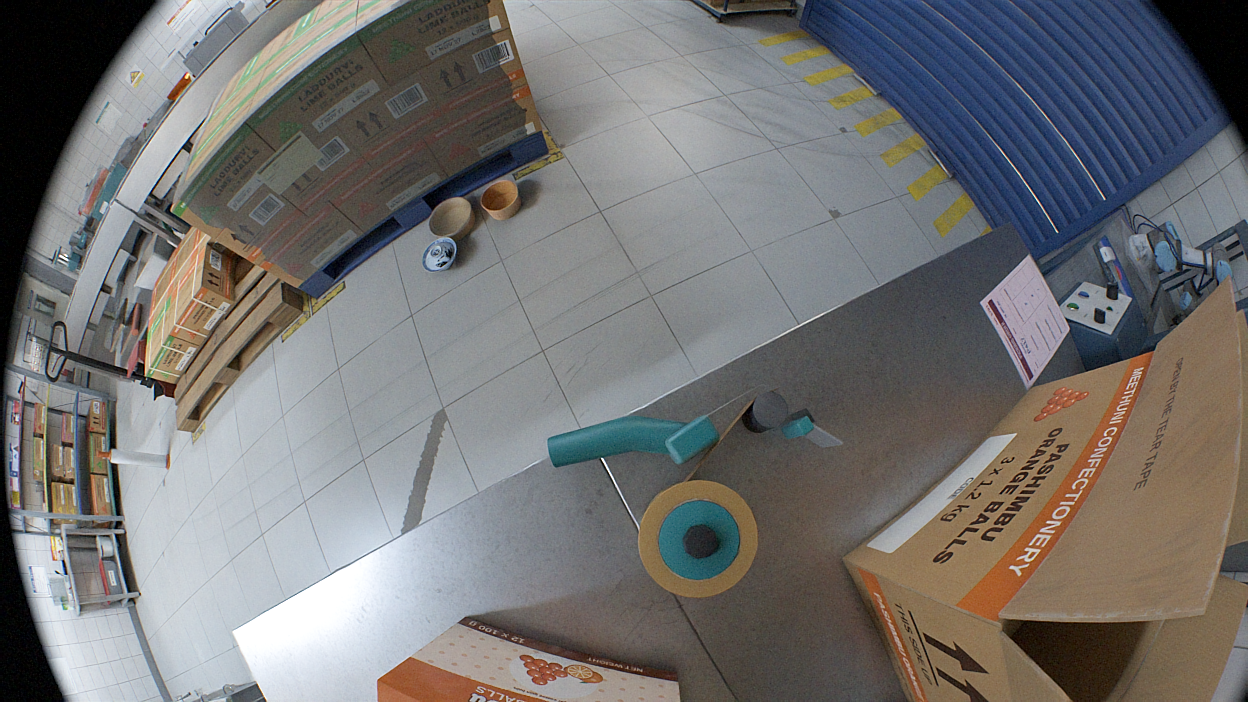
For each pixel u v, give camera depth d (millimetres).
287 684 368
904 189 1402
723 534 352
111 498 1052
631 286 1331
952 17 777
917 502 399
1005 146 1044
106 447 1105
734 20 1562
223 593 1163
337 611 388
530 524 406
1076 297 486
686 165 1398
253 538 1209
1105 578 97
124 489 1204
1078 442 234
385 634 387
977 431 417
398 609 391
